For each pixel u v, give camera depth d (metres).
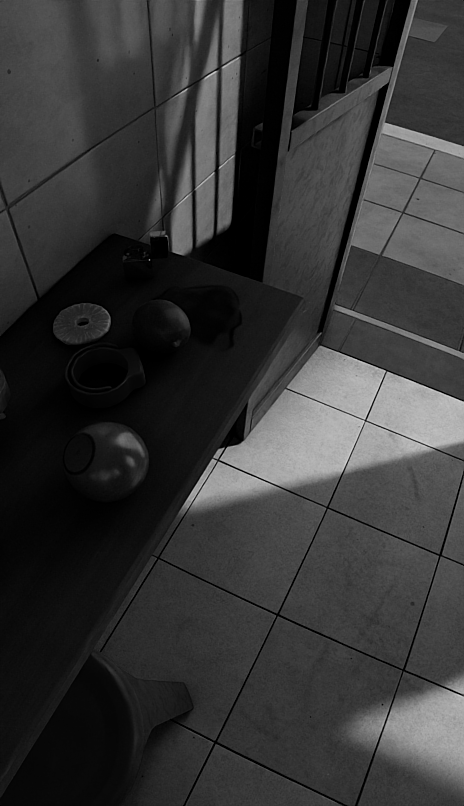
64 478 0.500
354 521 1.335
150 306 0.564
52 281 0.659
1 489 0.488
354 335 1.726
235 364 0.598
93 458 0.432
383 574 1.254
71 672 0.402
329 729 1.039
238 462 1.419
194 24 0.672
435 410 1.562
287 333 0.653
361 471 1.424
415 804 0.958
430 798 0.965
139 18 0.568
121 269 0.684
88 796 0.605
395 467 1.437
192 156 0.850
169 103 0.713
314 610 1.194
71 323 0.610
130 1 0.541
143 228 0.812
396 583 1.241
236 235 1.216
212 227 1.065
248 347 0.614
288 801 0.953
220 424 0.549
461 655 1.142
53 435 0.528
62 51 0.490
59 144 0.553
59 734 0.647
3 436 0.523
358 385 1.601
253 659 1.120
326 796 0.963
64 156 0.570
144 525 0.478
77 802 0.600
